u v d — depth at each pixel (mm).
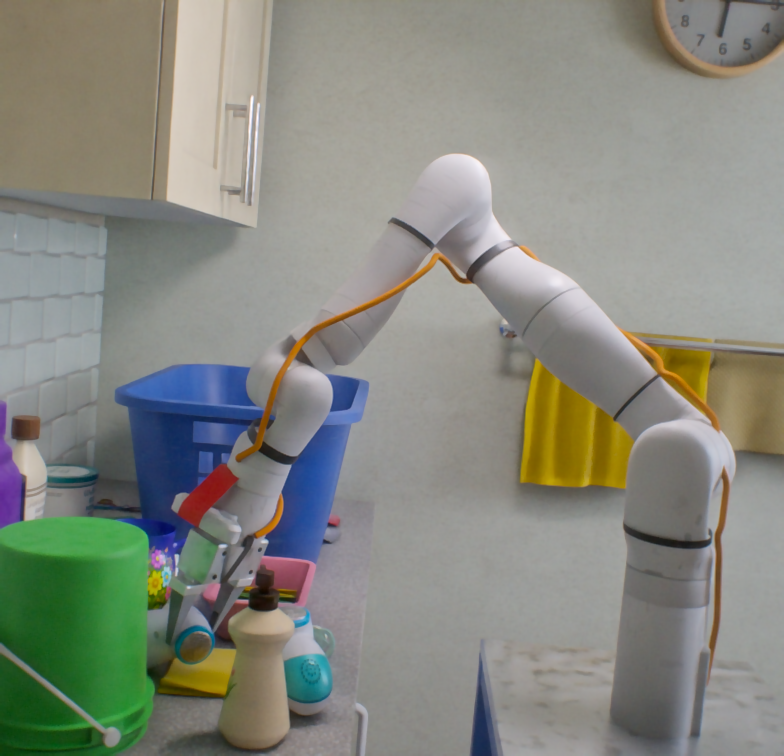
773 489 2178
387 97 2103
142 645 1020
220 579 1158
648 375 1133
